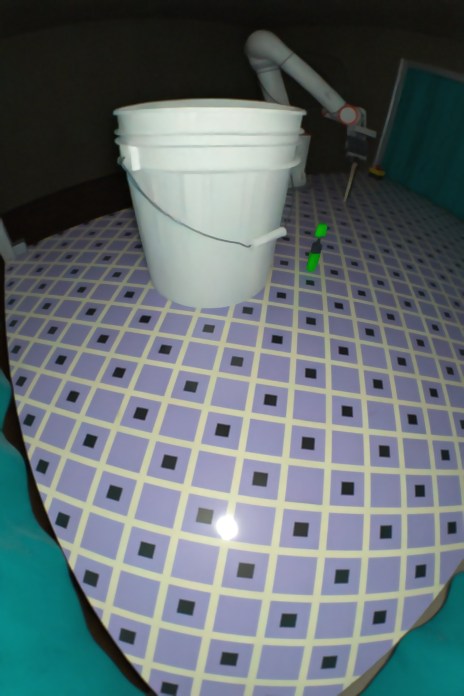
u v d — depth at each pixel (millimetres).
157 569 269
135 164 319
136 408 400
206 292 499
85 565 258
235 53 2818
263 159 320
